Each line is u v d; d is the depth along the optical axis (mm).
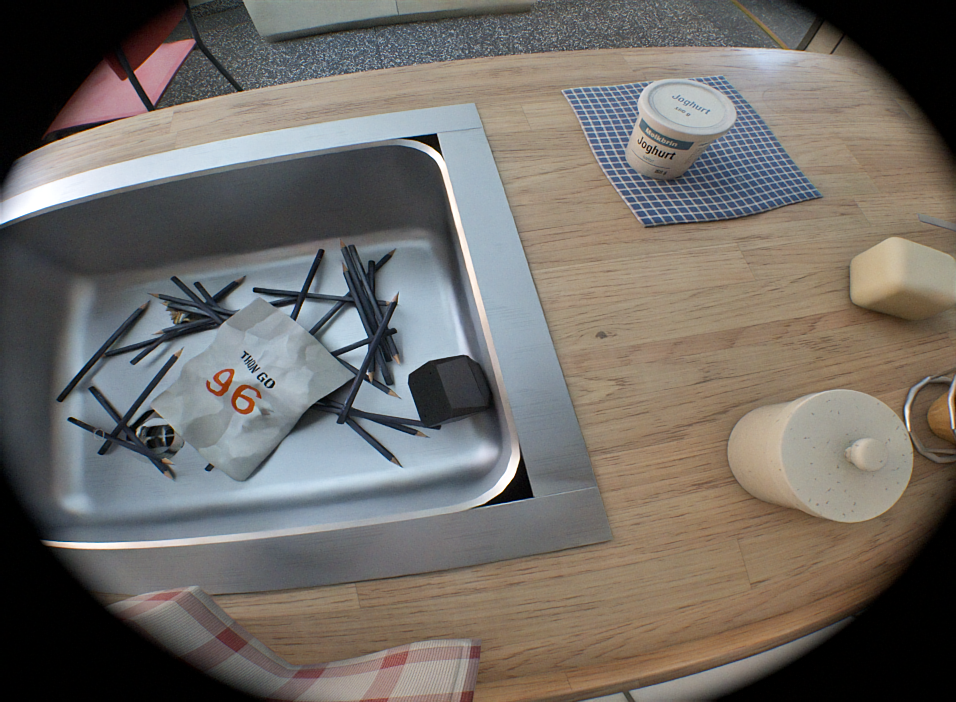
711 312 319
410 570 254
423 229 521
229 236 475
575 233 342
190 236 458
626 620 245
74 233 401
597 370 303
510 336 309
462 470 430
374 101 395
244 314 461
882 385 298
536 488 273
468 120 383
